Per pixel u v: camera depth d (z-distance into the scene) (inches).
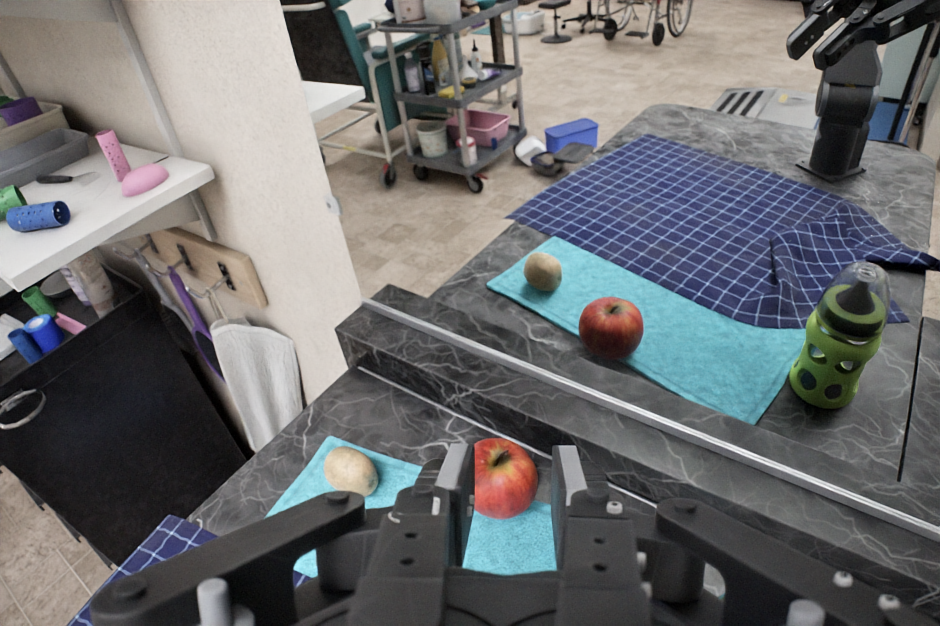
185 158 28.61
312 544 4.24
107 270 43.96
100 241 22.95
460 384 21.66
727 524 4.24
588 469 6.11
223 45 21.05
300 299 30.22
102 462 41.35
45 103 33.94
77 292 40.99
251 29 19.55
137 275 47.01
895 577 14.37
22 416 35.28
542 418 19.98
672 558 4.40
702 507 4.58
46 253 21.53
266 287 31.93
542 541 18.12
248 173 25.70
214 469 51.42
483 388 21.37
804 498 16.29
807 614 3.01
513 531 18.51
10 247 22.47
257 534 4.11
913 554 14.44
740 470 17.38
